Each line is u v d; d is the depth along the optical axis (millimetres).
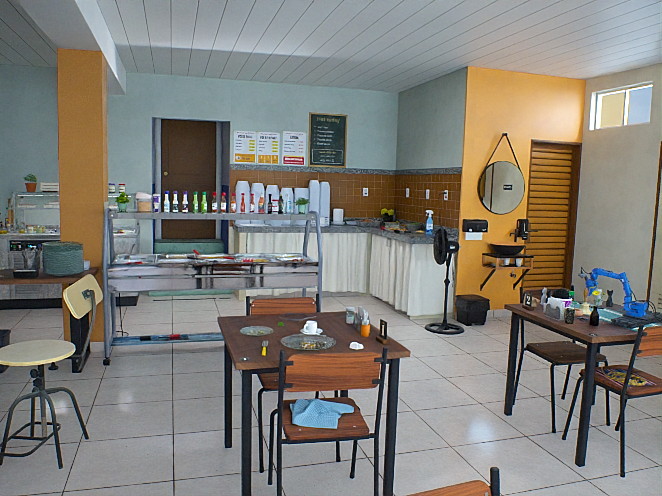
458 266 6077
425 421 3426
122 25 4597
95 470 2710
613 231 5906
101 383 3890
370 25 4455
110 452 2900
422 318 6128
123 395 3688
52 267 3986
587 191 6285
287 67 6181
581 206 6383
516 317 3458
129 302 6314
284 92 7198
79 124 4345
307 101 7300
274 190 7126
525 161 6164
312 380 2168
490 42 4840
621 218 5795
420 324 5872
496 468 1247
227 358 2943
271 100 7162
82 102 4331
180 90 6815
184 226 8202
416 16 4175
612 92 5975
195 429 3220
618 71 5748
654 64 5341
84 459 2813
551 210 6487
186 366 4321
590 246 6246
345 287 7154
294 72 6453
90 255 4490
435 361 4628
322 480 2701
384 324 2560
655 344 2738
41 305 6041
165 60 5943
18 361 2621
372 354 2184
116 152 6688
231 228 7217
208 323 5661
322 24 4466
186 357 4543
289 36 4864
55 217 6576
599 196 6103
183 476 2692
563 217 6550
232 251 7257
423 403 3715
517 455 3000
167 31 4772
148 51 5533
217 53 5575
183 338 4735
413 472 2800
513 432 3290
